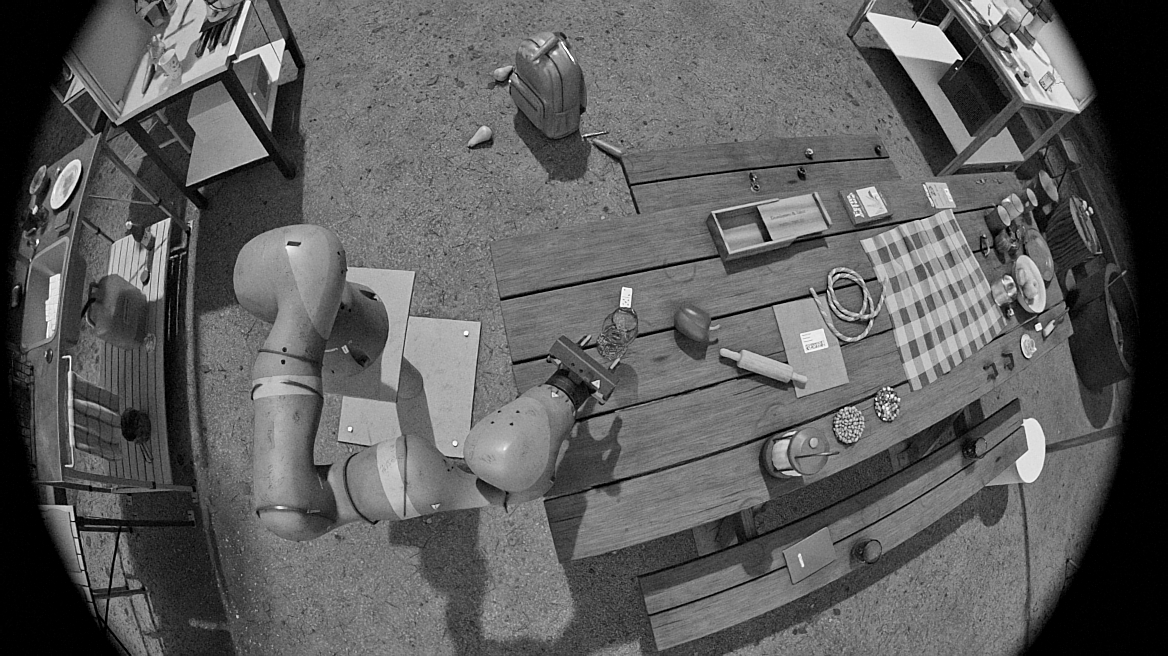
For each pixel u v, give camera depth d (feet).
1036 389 6.636
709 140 7.578
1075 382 6.755
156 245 5.867
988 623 5.190
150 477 4.821
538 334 3.883
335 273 2.784
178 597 4.767
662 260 4.139
